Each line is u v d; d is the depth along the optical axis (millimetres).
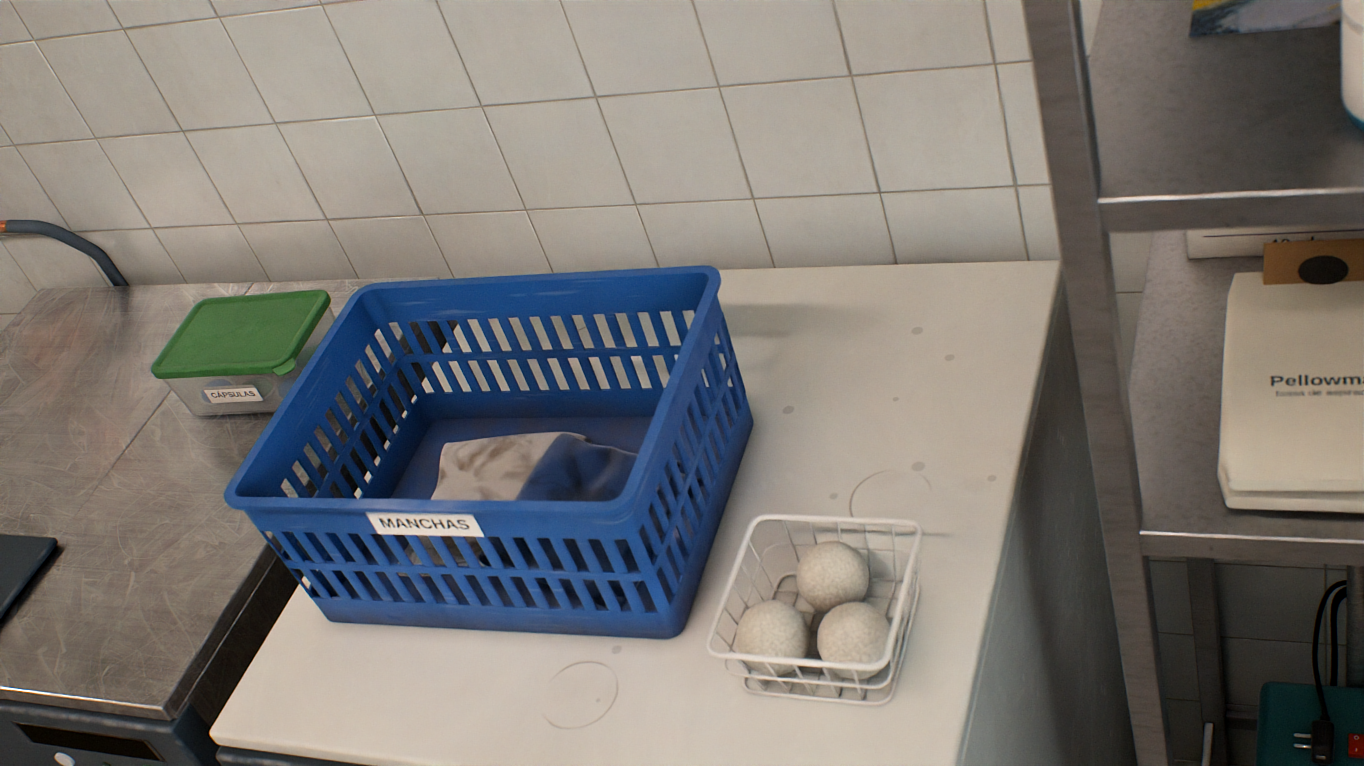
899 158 1633
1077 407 1686
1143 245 1614
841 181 1679
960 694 1223
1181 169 1015
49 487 1813
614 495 1497
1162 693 1387
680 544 1435
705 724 1273
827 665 1196
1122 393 1134
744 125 1666
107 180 2066
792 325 1641
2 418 1962
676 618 1342
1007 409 1451
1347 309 1286
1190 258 1461
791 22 1555
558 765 1285
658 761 1258
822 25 1546
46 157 2072
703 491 1480
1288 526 1192
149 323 2037
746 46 1592
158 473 1771
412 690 1397
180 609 1577
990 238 1671
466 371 1622
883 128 1612
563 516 1256
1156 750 1429
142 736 1510
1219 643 1978
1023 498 1414
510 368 1602
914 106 1580
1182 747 2218
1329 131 1001
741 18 1570
